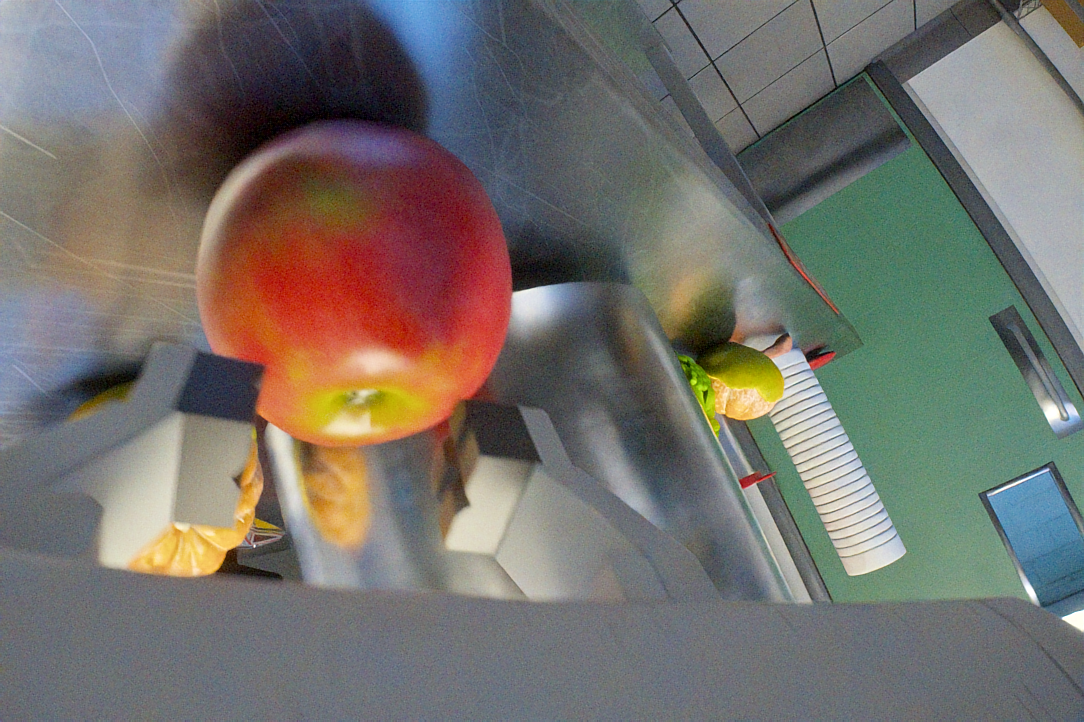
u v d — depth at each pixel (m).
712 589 0.072
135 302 0.164
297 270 0.105
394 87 0.132
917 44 1.855
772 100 1.935
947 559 1.709
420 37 0.123
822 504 0.656
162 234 0.145
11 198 0.115
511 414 0.095
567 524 0.082
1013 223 1.681
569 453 0.201
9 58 0.090
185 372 0.076
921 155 1.839
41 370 0.174
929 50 1.834
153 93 0.109
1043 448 1.597
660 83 1.649
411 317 0.111
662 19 1.425
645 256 0.275
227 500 0.076
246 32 0.106
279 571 0.616
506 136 0.162
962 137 1.772
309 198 0.107
